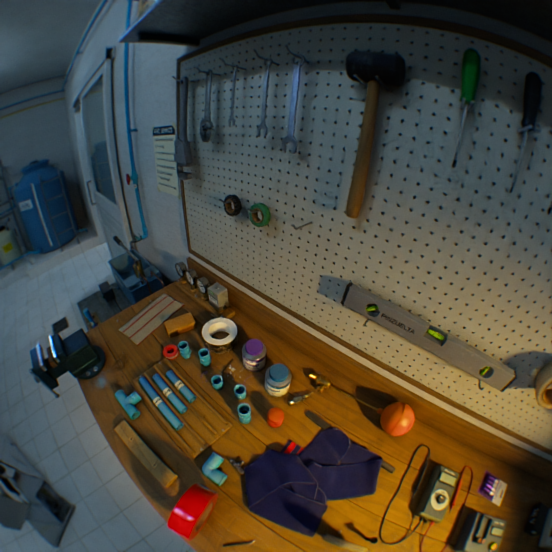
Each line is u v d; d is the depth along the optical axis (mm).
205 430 532
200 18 321
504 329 319
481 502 292
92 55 972
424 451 478
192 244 941
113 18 628
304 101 397
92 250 2876
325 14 273
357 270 508
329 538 271
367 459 472
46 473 699
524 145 173
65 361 519
